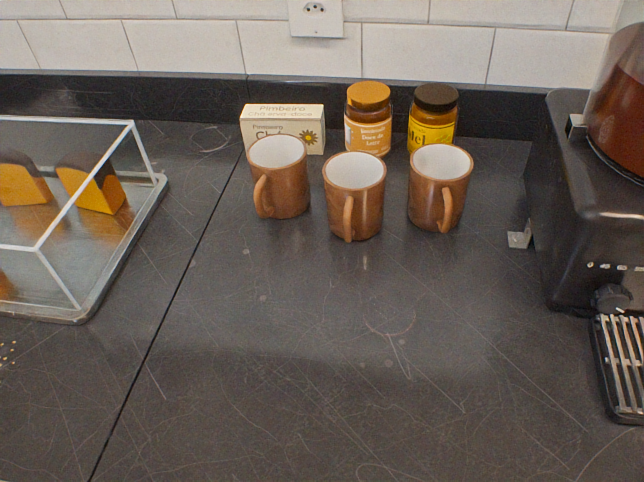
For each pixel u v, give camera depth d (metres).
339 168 0.657
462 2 0.684
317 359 0.542
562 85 0.751
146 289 0.619
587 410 0.489
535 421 0.484
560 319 0.566
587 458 0.456
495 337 0.553
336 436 0.482
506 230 0.668
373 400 0.507
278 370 0.534
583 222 0.461
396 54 0.757
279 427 0.490
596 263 0.490
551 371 0.521
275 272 0.631
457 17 0.701
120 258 0.637
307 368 0.535
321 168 0.775
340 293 0.604
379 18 0.719
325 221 0.692
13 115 0.930
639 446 0.461
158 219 0.708
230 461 0.468
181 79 0.819
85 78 0.844
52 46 0.832
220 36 0.777
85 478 0.459
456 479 0.449
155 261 0.651
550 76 0.743
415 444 0.473
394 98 0.787
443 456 0.464
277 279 0.623
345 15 0.723
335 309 0.588
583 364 0.525
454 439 0.475
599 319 0.537
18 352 0.559
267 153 0.695
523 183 0.734
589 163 0.494
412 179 0.631
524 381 0.514
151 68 0.838
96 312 0.596
